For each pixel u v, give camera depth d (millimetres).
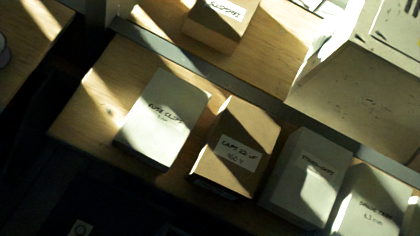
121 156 900
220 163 852
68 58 1277
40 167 1295
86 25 1000
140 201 1330
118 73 956
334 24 1729
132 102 942
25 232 1230
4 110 1322
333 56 1015
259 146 882
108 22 975
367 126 1220
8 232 1220
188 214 1342
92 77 939
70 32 1119
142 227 1307
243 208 926
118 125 919
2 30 924
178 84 916
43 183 1283
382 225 891
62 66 1289
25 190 1265
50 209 1265
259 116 904
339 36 1018
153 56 989
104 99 930
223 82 1011
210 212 904
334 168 923
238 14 995
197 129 958
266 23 1091
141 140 859
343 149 945
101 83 939
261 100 1020
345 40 952
